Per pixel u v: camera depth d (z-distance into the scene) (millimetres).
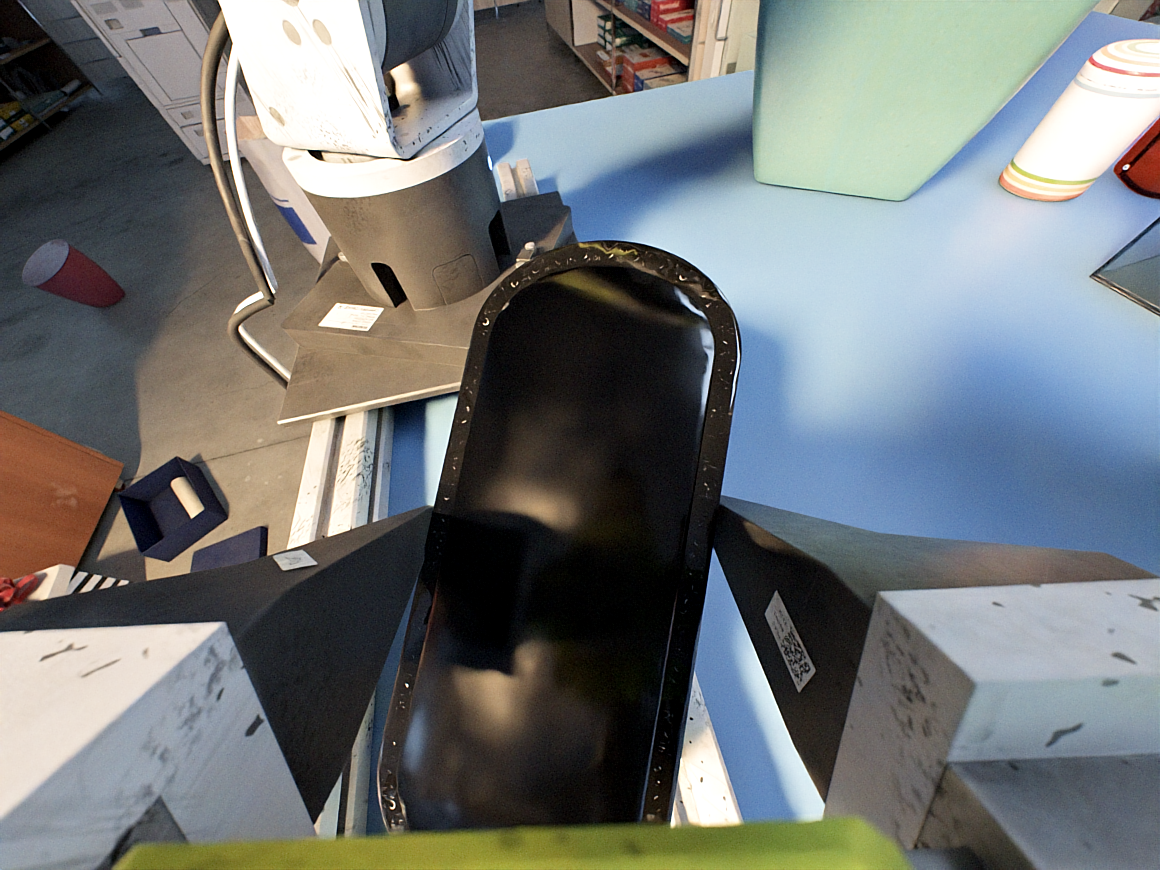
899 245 287
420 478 215
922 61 240
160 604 51
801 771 136
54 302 2058
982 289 255
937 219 300
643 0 2082
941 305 251
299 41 131
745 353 244
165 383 1627
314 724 56
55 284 1788
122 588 56
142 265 2188
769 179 341
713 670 155
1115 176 310
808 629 56
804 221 315
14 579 1010
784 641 63
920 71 244
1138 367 212
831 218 313
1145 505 174
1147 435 191
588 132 448
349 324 213
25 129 3566
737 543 81
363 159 166
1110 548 165
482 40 4185
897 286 264
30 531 1062
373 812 140
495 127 482
